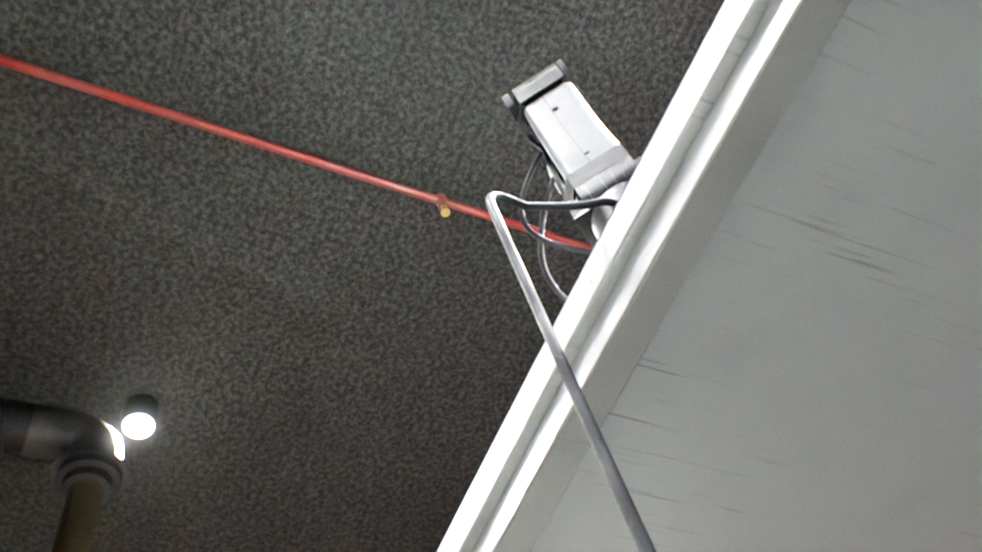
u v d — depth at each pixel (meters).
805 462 0.830
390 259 2.932
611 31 2.703
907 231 0.727
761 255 0.713
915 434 0.837
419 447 3.326
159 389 3.008
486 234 2.953
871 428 0.824
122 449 2.798
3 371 2.875
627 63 2.760
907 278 0.749
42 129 2.545
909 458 0.851
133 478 3.158
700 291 0.719
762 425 0.800
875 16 0.634
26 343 2.844
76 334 2.860
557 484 0.746
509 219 2.850
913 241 0.732
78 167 2.612
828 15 0.592
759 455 0.816
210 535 3.340
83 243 2.722
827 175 0.688
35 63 2.460
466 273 3.010
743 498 0.839
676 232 0.650
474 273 3.015
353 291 2.964
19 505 3.125
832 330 0.762
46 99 2.509
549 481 0.743
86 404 2.985
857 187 0.698
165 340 2.926
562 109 0.989
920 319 0.773
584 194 0.821
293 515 3.368
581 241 2.941
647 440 0.784
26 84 2.482
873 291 0.750
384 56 2.615
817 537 0.881
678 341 0.739
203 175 2.687
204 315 2.908
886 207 0.712
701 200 0.641
